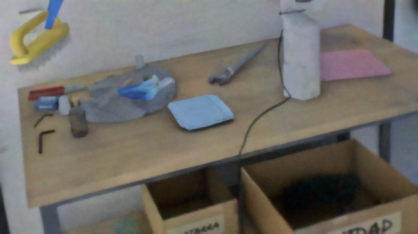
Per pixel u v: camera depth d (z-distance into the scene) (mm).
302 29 1361
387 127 2168
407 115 1404
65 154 1255
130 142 1281
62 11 1647
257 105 1407
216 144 1239
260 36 1888
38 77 1682
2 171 1731
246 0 1832
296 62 1393
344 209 1812
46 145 1303
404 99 1376
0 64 1634
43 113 1469
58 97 1507
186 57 1773
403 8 4596
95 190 1144
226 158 1267
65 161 1226
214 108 1350
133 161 1201
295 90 1420
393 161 2485
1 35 1611
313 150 1875
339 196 1788
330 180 1850
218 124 1327
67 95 1567
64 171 1188
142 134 1312
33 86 1652
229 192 1703
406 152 2546
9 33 1617
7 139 1707
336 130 1346
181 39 1797
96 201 1867
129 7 1710
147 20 1741
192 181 1903
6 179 1743
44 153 1268
